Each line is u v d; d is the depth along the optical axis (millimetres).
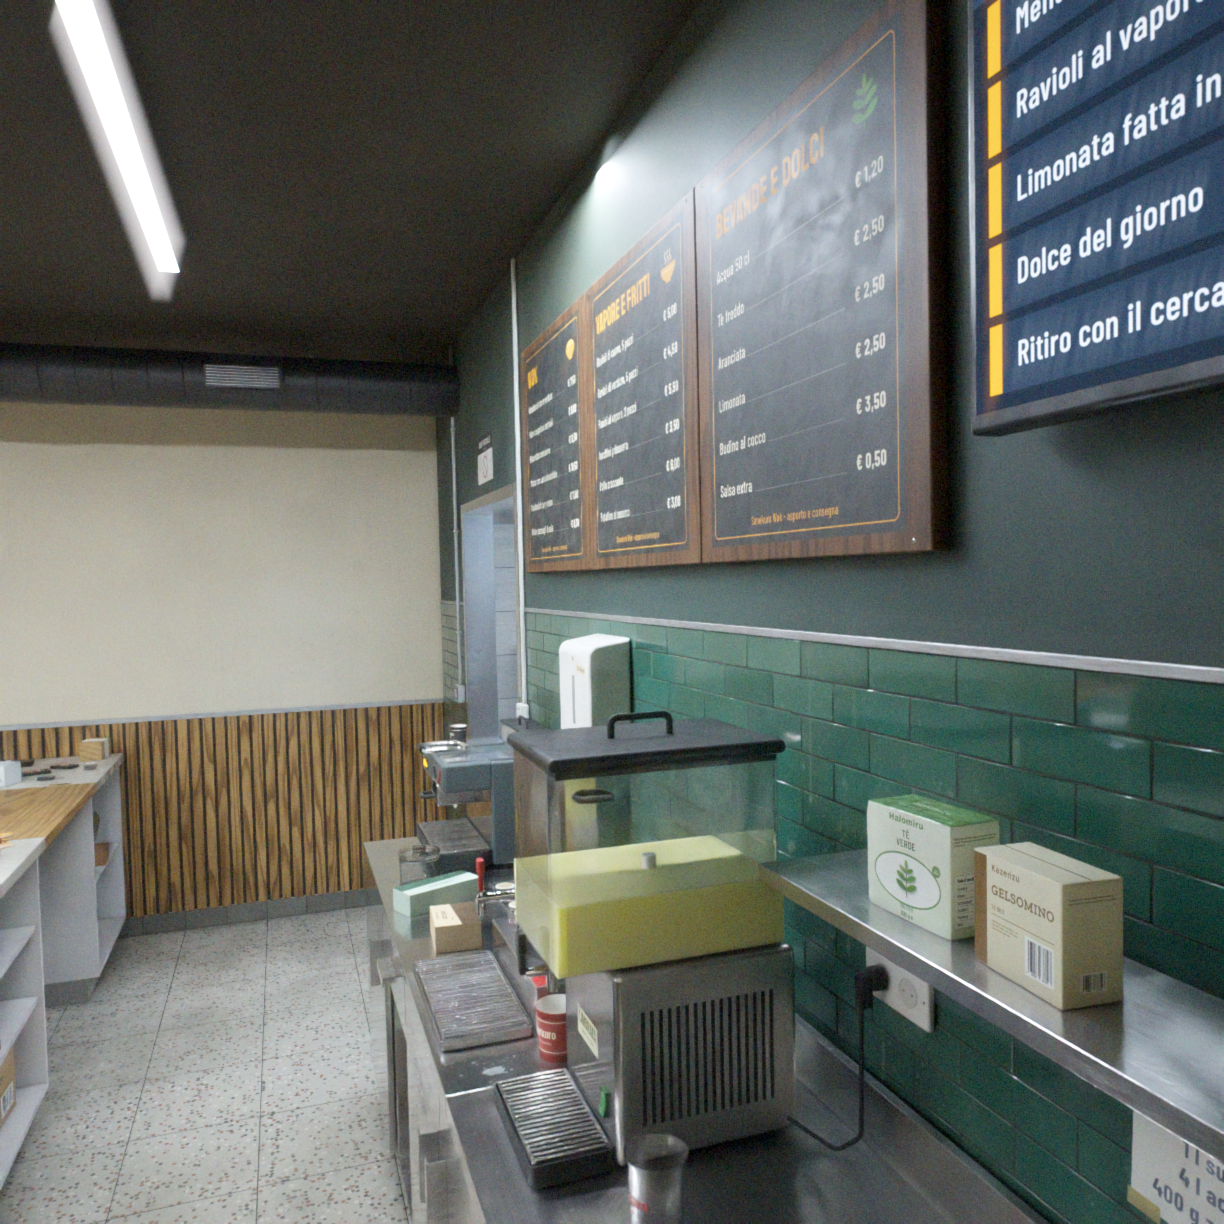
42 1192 2807
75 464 4711
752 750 1432
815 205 1490
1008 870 953
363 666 5194
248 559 4985
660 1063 1397
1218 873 916
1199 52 822
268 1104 3255
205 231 3110
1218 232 811
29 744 4687
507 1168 1414
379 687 5225
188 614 4899
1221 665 910
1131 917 1015
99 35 1876
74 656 4735
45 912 4041
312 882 5135
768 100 1687
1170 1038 832
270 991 4163
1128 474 1002
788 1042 1468
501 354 3712
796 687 1659
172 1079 3436
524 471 3294
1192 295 836
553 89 2261
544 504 3060
